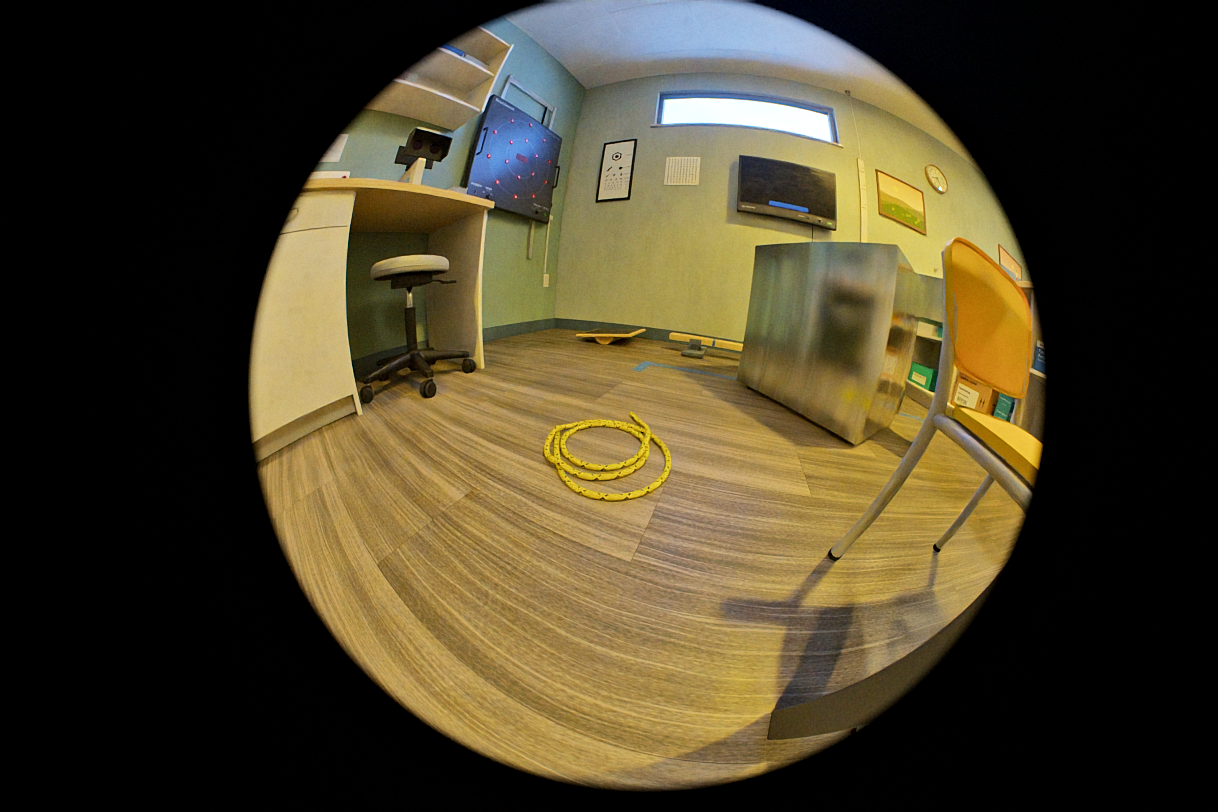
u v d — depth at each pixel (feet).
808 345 2.597
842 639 0.545
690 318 6.523
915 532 0.984
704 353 5.532
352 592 0.374
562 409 2.493
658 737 0.298
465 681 0.342
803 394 2.708
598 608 0.796
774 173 4.454
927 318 1.741
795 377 2.807
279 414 0.616
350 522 0.684
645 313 6.842
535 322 6.888
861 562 0.915
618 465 1.701
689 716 0.376
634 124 5.079
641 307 6.825
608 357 4.661
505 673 0.439
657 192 5.697
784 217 4.801
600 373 3.713
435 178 2.692
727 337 6.375
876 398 1.965
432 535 0.899
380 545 0.689
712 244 5.769
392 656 0.260
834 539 1.116
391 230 2.327
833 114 3.238
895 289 1.550
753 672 0.518
